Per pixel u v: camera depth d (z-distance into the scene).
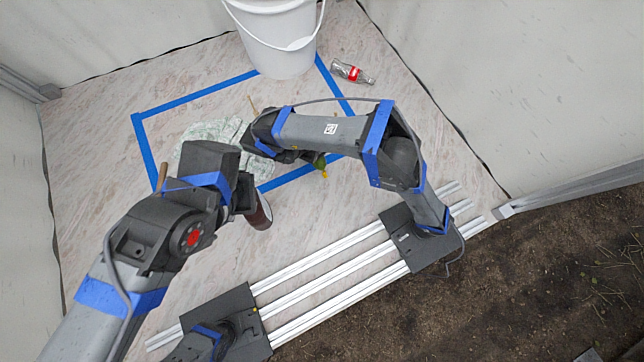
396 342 1.319
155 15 0.810
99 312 0.204
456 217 0.723
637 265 1.467
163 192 0.291
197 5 0.836
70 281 0.654
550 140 0.570
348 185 0.753
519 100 0.595
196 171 0.289
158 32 0.859
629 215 1.569
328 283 0.631
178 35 0.893
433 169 0.774
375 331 1.336
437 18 0.708
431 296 1.398
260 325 0.583
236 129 0.788
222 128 0.784
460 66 0.704
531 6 0.491
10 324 0.523
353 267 0.645
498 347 1.317
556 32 0.479
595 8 0.417
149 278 0.220
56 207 0.721
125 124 0.818
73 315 0.203
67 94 0.856
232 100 0.855
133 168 0.765
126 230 0.227
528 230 1.532
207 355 0.427
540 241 1.508
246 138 0.520
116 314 0.204
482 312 1.372
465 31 0.650
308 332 1.331
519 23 0.523
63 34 0.738
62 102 0.844
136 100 0.850
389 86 0.882
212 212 0.277
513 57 0.568
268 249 0.687
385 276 0.643
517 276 1.440
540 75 0.533
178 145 0.771
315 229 0.707
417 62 0.862
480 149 0.770
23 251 0.611
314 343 1.315
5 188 0.630
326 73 0.898
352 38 0.958
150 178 0.754
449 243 0.662
